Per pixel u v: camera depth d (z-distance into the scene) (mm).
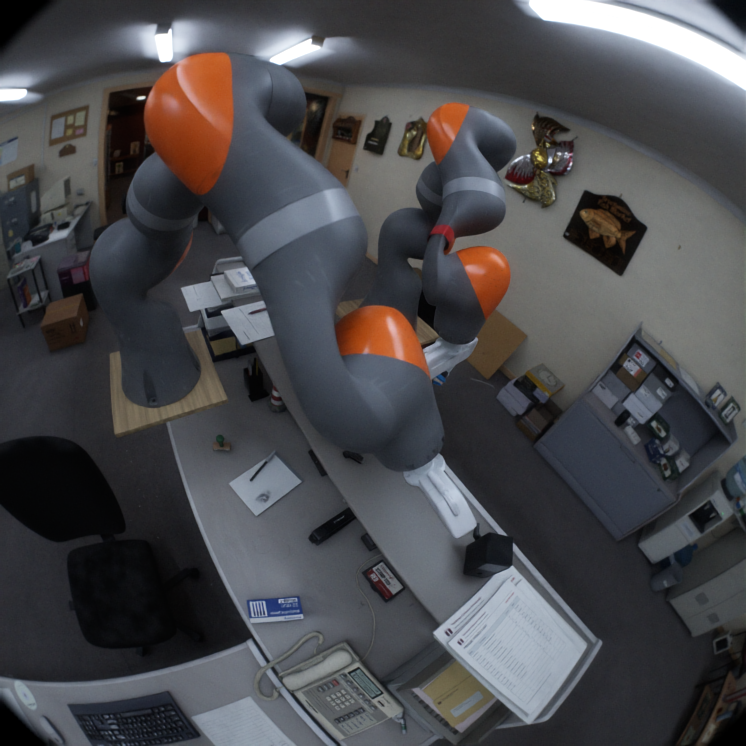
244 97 198
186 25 883
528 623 486
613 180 1698
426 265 561
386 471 740
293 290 274
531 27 661
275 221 252
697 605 1085
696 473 1378
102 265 401
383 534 618
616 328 2091
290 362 297
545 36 690
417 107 2888
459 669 519
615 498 1888
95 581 632
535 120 1932
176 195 325
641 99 752
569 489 2190
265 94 222
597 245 2006
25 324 1757
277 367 896
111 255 402
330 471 702
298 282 271
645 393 1728
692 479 1381
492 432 2464
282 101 248
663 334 1758
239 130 202
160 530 1263
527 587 560
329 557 842
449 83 2281
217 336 1203
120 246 409
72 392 1584
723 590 897
